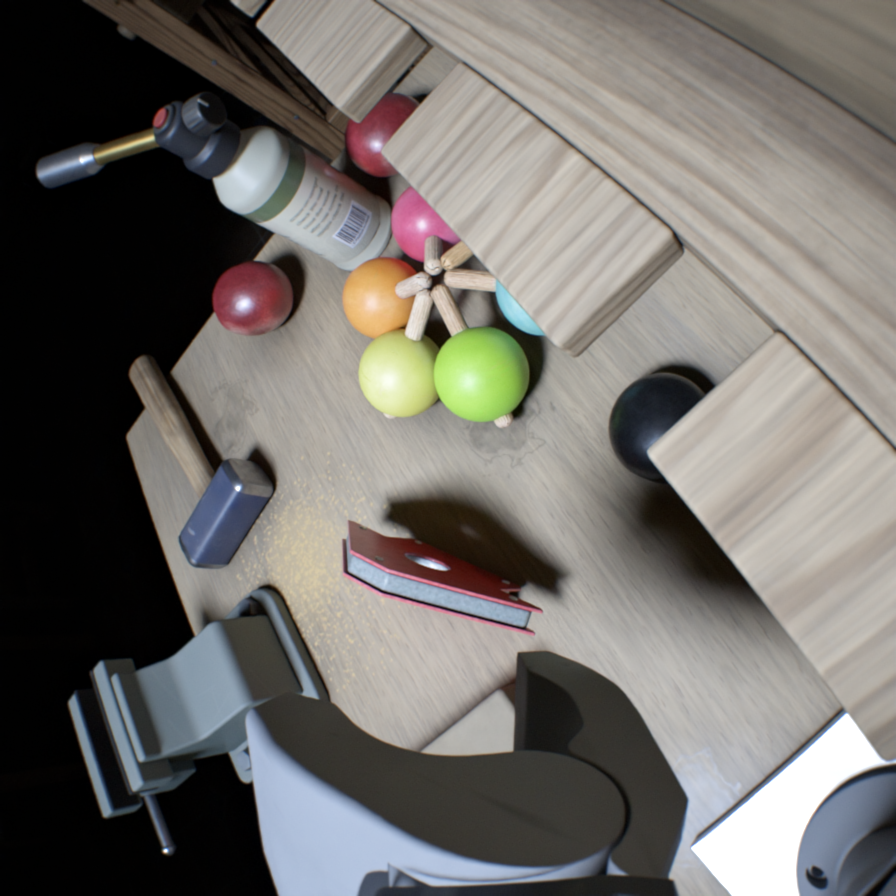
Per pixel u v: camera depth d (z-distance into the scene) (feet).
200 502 1.803
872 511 0.427
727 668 1.108
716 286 1.226
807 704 1.019
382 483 1.612
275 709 0.635
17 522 7.846
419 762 0.511
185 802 6.181
